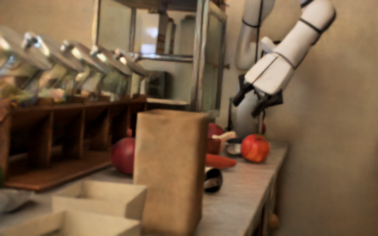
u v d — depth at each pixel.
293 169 2.298
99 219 0.546
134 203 0.642
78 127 1.329
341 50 2.246
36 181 1.036
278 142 2.206
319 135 2.275
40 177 1.077
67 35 2.439
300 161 2.292
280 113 2.298
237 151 1.756
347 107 2.251
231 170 1.421
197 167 0.783
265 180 1.311
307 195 2.293
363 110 2.241
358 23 2.230
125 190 0.709
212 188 1.117
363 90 2.238
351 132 2.253
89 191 0.714
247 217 0.937
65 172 1.148
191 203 0.779
